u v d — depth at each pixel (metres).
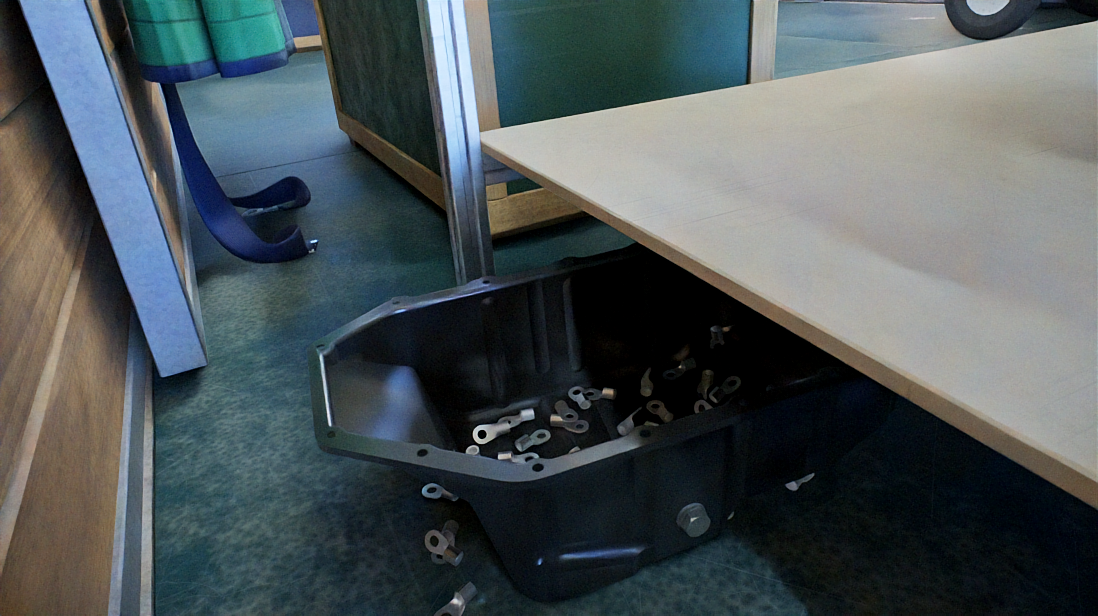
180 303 0.690
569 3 0.936
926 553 0.475
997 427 0.243
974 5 2.415
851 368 0.448
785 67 2.228
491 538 0.436
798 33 2.947
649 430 0.411
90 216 0.771
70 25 0.574
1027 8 2.259
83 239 0.701
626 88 1.023
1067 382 0.261
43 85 0.745
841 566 0.471
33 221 0.529
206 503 0.575
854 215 0.428
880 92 0.737
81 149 0.607
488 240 0.717
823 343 0.312
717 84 1.098
